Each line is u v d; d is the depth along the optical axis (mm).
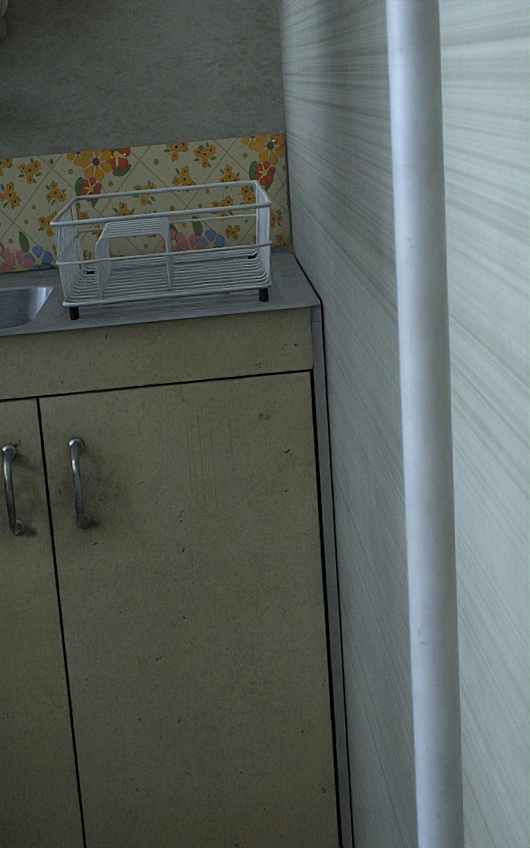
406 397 584
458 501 879
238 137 2205
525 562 697
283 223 2235
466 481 845
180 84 2181
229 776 1899
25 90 2168
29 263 2223
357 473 1500
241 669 1866
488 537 789
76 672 1852
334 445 1763
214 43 2171
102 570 1823
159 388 1776
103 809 1898
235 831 1918
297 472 1812
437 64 553
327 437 1822
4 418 1771
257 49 2177
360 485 1479
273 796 1910
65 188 2201
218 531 1822
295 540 1832
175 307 1855
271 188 2222
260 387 1784
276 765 1900
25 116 2176
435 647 603
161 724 1876
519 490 698
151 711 1871
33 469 1788
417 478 588
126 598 1834
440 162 562
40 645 1840
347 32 1279
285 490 1816
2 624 1831
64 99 2175
